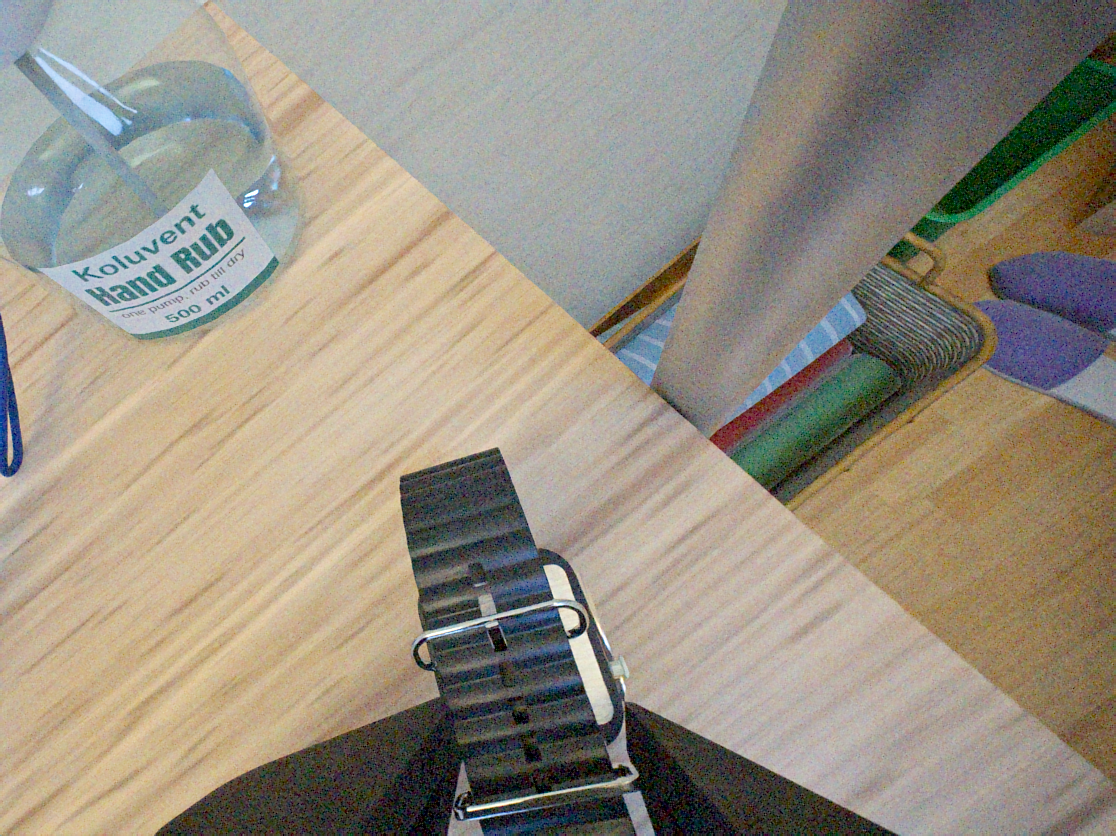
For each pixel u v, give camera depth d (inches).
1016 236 37.37
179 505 7.77
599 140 22.14
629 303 39.56
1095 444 33.48
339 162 8.65
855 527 35.24
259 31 11.54
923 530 34.34
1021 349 34.08
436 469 5.37
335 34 12.55
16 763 7.36
